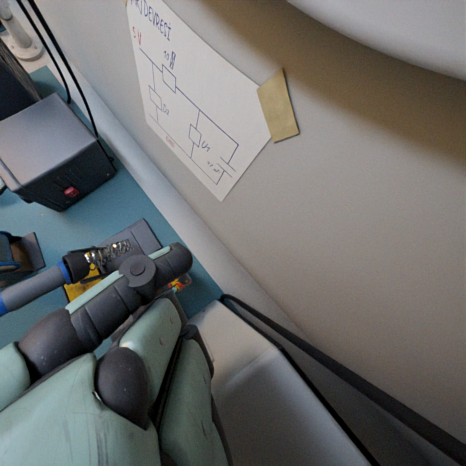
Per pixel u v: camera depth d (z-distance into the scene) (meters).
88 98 0.395
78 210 0.322
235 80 0.103
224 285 0.270
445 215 0.078
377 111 0.072
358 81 0.071
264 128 0.104
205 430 0.054
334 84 0.075
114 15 0.173
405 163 0.075
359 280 0.122
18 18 0.459
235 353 0.135
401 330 0.127
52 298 0.282
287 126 0.094
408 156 0.074
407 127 0.070
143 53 0.163
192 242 0.291
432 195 0.076
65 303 0.279
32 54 0.422
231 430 0.112
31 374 0.051
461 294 0.092
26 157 0.243
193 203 0.281
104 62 0.254
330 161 0.090
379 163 0.079
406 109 0.068
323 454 0.109
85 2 0.209
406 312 0.115
